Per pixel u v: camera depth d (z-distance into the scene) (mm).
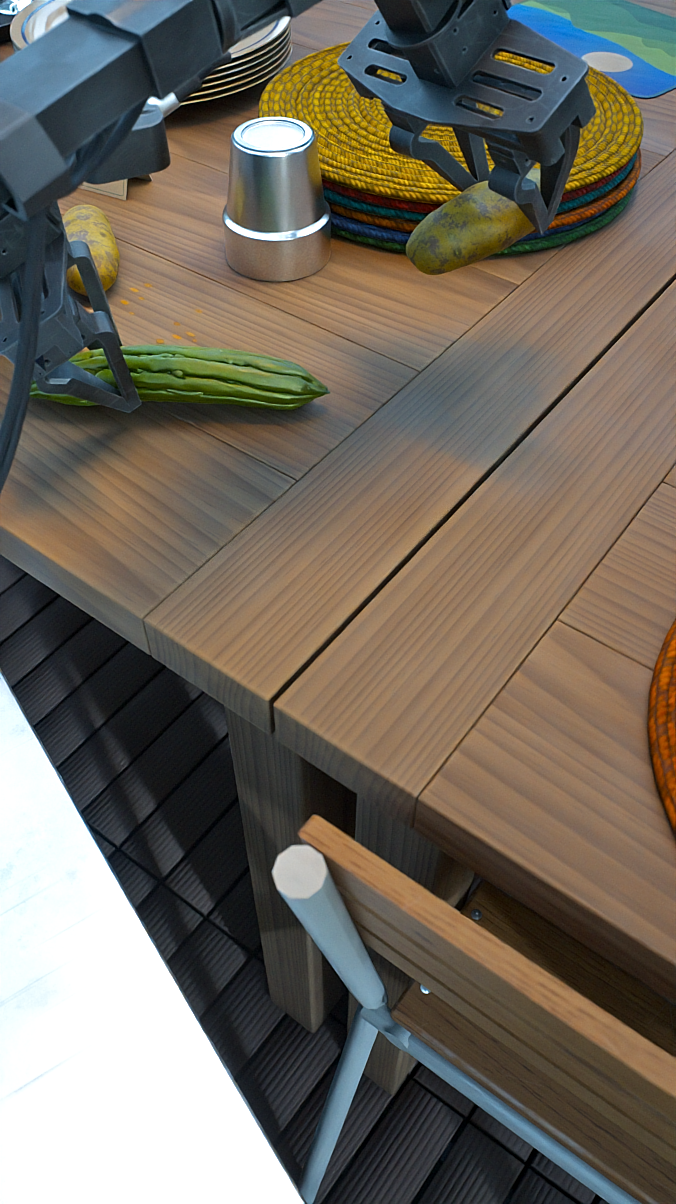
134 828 1247
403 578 524
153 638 513
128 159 482
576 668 486
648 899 408
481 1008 465
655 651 493
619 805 437
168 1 345
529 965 361
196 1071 482
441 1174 991
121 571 527
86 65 337
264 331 669
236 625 503
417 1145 1009
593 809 436
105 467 580
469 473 577
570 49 992
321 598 515
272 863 777
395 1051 912
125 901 539
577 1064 413
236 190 674
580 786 443
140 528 548
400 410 614
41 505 560
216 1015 1095
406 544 540
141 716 1355
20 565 570
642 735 461
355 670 485
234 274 715
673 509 558
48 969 515
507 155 479
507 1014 425
